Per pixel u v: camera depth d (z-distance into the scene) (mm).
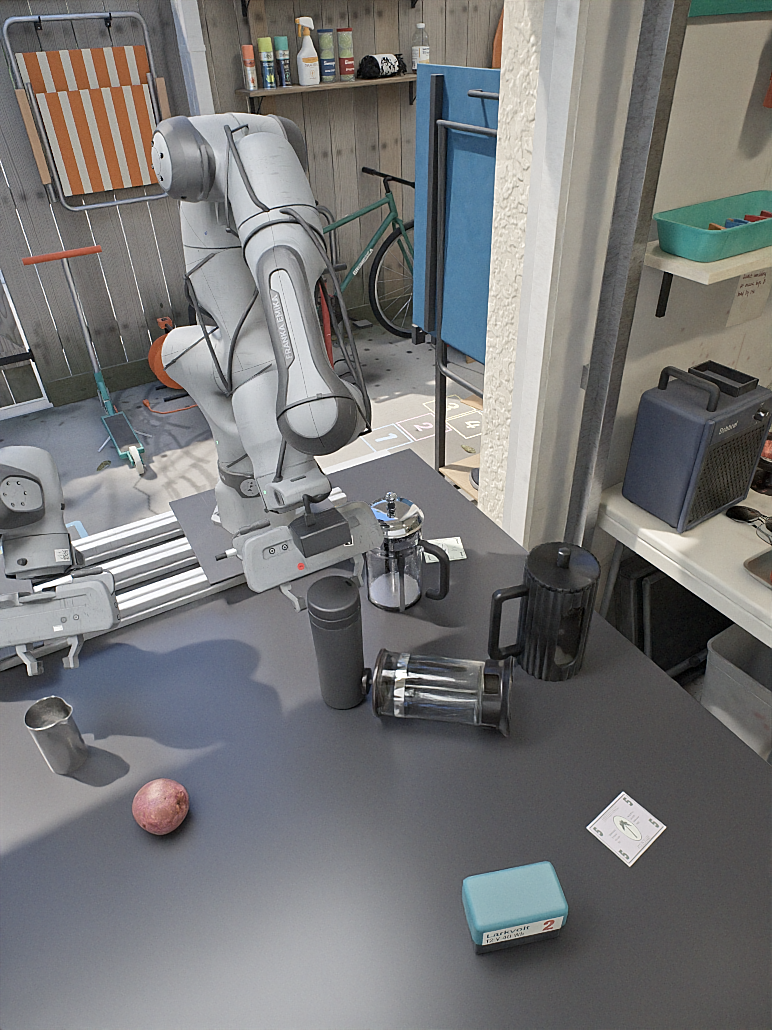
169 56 3141
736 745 995
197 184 919
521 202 1277
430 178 1979
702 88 1208
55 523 996
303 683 1113
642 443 1444
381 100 3728
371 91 3676
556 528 1657
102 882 871
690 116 1226
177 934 819
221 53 3239
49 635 983
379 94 3707
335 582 981
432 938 806
